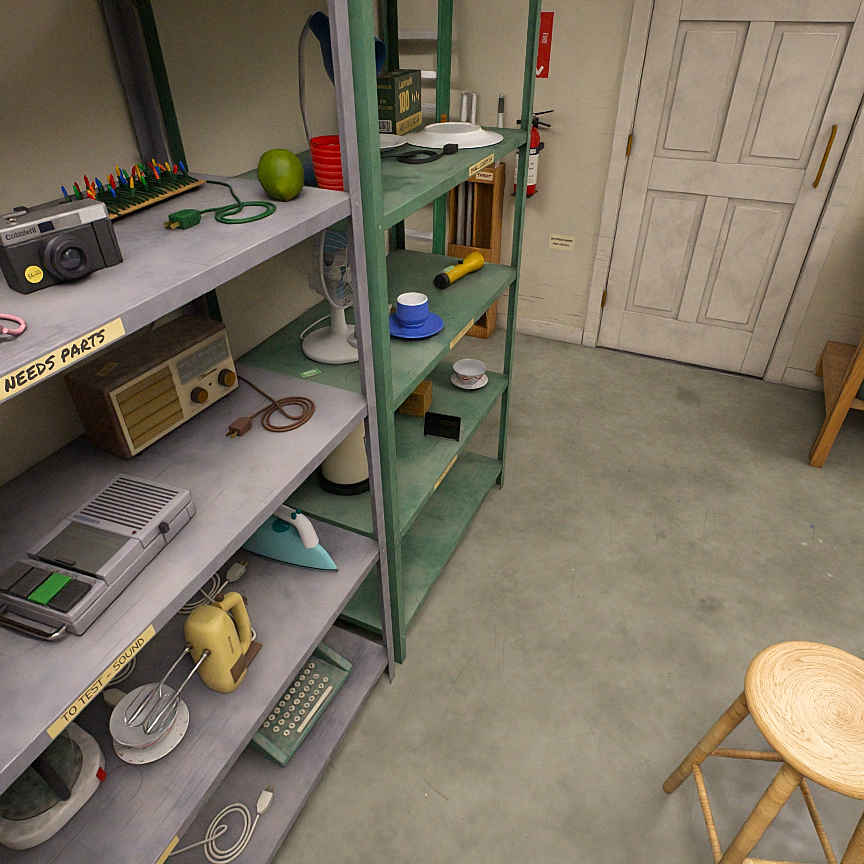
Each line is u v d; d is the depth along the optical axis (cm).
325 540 151.8
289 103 149.0
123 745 110.2
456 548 225.0
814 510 239.0
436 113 292.7
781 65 247.2
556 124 293.4
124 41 105.7
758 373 315.8
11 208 97.1
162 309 71.4
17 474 108.9
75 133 103.4
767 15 240.6
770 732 106.5
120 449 107.6
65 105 100.8
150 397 108.2
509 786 158.5
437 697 178.3
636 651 189.8
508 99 296.5
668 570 215.6
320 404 124.2
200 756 109.7
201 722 114.8
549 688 180.2
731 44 250.3
